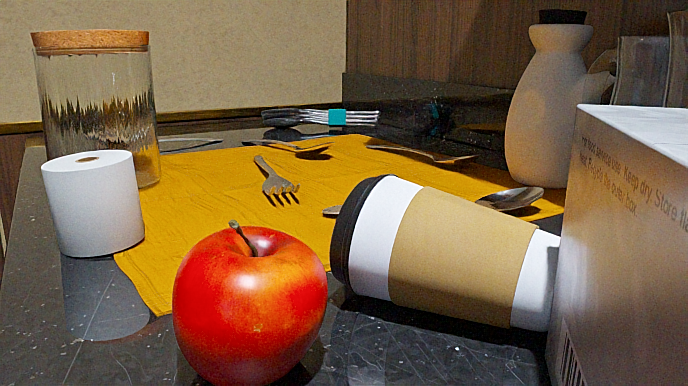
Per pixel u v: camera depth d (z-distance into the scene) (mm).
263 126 863
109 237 328
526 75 487
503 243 228
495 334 245
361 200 253
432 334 245
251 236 216
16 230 376
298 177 530
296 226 388
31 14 763
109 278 301
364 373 216
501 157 636
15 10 752
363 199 253
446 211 243
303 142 719
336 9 1008
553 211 426
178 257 329
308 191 480
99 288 288
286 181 482
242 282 184
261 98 976
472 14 695
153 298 276
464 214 241
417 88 800
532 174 488
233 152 651
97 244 326
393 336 243
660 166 110
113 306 268
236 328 180
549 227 391
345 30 1028
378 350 232
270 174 494
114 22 823
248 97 964
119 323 252
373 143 715
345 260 252
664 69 484
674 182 102
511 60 648
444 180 522
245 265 189
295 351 193
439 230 237
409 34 819
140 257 329
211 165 581
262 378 193
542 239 231
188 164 585
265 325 182
